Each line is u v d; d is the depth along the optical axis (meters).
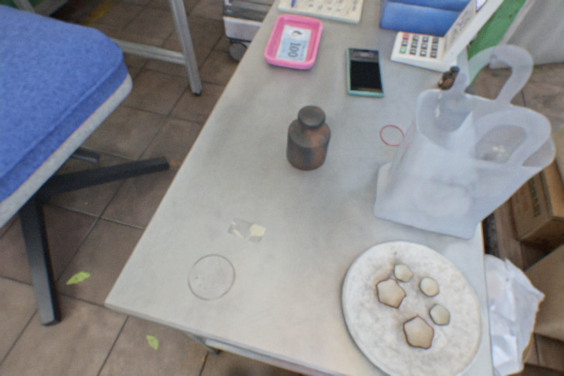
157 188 1.328
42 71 0.744
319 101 0.629
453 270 0.433
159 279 0.424
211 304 0.410
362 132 0.588
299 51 0.709
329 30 0.768
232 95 0.627
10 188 0.695
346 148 0.565
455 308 0.416
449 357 0.380
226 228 0.469
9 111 0.683
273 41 0.713
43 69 0.746
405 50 0.704
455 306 0.417
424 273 0.443
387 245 0.448
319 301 0.418
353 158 0.553
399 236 0.475
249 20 1.589
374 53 0.707
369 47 0.737
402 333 0.399
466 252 0.466
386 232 0.478
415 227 0.485
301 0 0.821
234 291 0.420
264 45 0.723
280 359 0.391
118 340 1.012
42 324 0.979
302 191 0.511
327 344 0.390
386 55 0.723
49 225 1.216
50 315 0.992
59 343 1.000
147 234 0.459
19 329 1.016
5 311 1.043
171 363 0.984
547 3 1.579
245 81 0.652
